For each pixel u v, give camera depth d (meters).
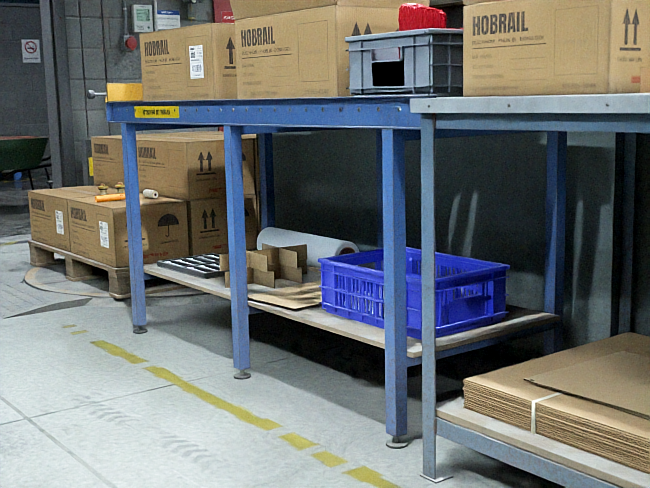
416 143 3.073
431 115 1.915
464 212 2.929
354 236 3.408
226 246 4.160
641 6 1.723
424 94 2.162
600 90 1.698
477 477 2.065
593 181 2.513
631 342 2.272
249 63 2.835
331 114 2.333
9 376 2.917
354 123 2.262
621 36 1.692
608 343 2.268
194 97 3.144
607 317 2.529
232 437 2.346
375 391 2.680
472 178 2.882
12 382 2.853
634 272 2.442
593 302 2.562
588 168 2.521
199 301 3.895
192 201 4.025
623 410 1.783
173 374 2.892
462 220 2.940
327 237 3.266
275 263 3.127
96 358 3.096
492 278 2.425
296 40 2.619
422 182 1.962
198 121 2.896
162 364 3.007
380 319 2.423
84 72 5.815
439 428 2.018
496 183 2.803
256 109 2.614
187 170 4.000
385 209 2.165
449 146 2.948
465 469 2.111
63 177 5.983
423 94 2.165
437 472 2.086
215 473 2.123
